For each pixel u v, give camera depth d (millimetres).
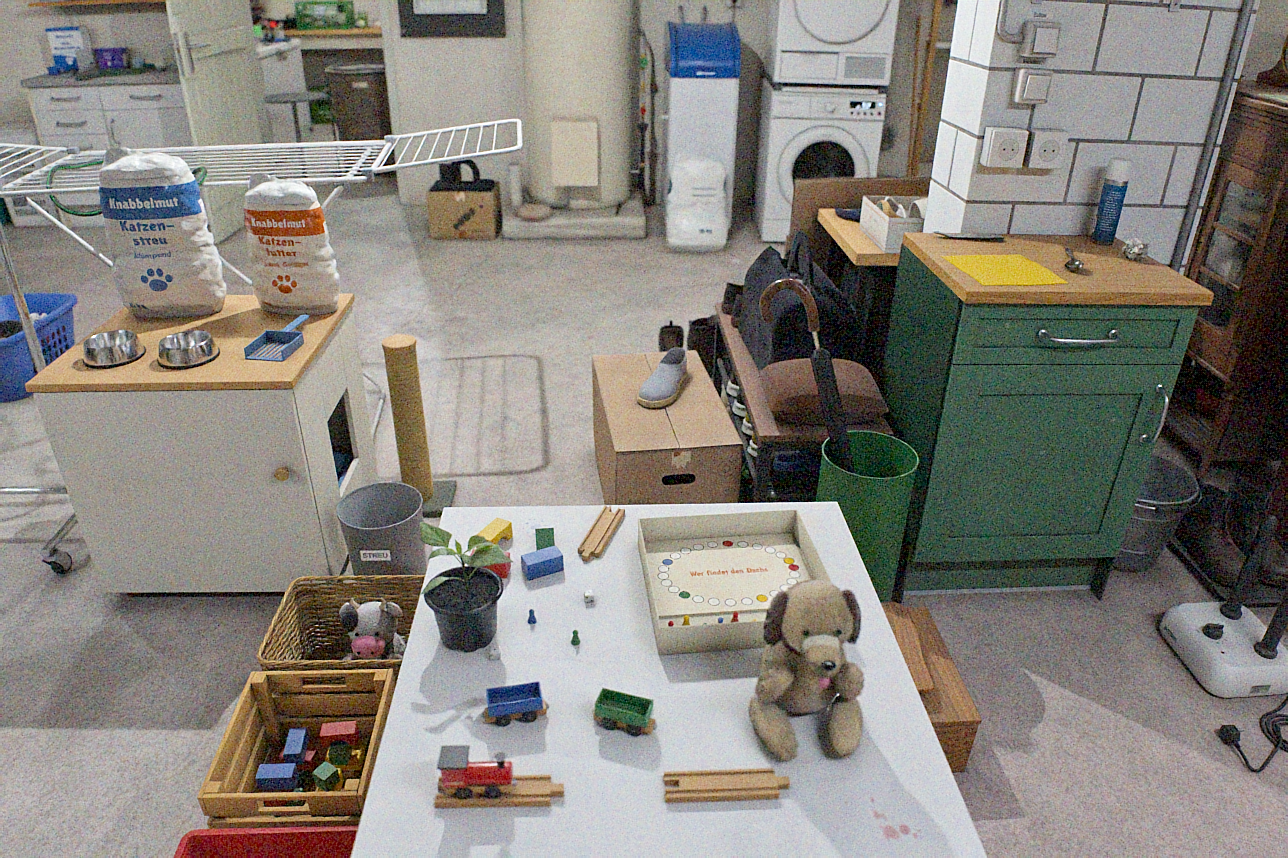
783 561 1511
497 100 5307
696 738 1177
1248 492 2402
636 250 4768
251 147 2751
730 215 4901
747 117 5425
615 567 1505
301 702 1716
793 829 1051
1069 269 1862
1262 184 2405
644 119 5404
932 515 2029
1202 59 1943
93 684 1898
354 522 2182
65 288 4185
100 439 1903
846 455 1971
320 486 2061
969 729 1670
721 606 1405
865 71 4429
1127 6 1882
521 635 1351
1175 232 2146
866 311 2606
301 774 1652
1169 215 2124
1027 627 2116
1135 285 1795
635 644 1338
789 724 1151
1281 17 4072
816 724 1200
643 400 2388
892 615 1845
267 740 1728
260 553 2071
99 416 1875
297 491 1992
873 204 2492
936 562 2180
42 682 1896
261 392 1867
